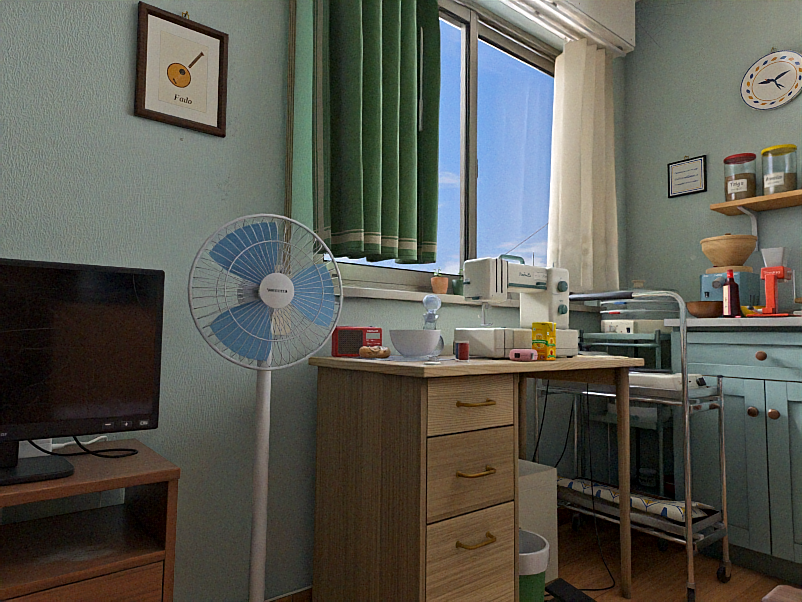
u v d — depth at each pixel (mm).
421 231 1704
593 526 2272
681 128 2551
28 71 1166
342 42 1516
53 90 1193
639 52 2735
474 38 2186
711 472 1940
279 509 1486
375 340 1550
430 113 1665
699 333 1985
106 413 978
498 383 1307
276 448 1487
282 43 1552
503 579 1288
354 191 1449
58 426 937
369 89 1513
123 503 1211
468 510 1224
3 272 902
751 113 2326
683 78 2557
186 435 1338
